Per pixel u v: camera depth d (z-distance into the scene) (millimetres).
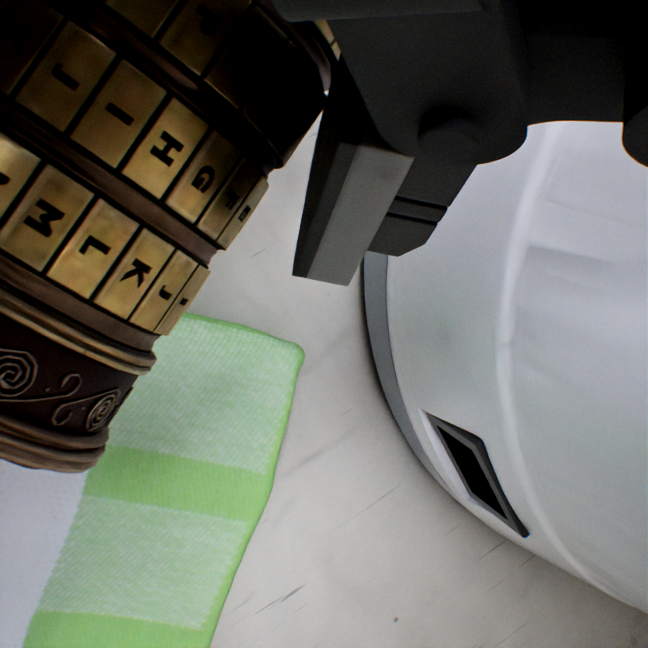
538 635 322
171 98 99
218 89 101
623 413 183
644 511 186
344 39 69
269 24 102
